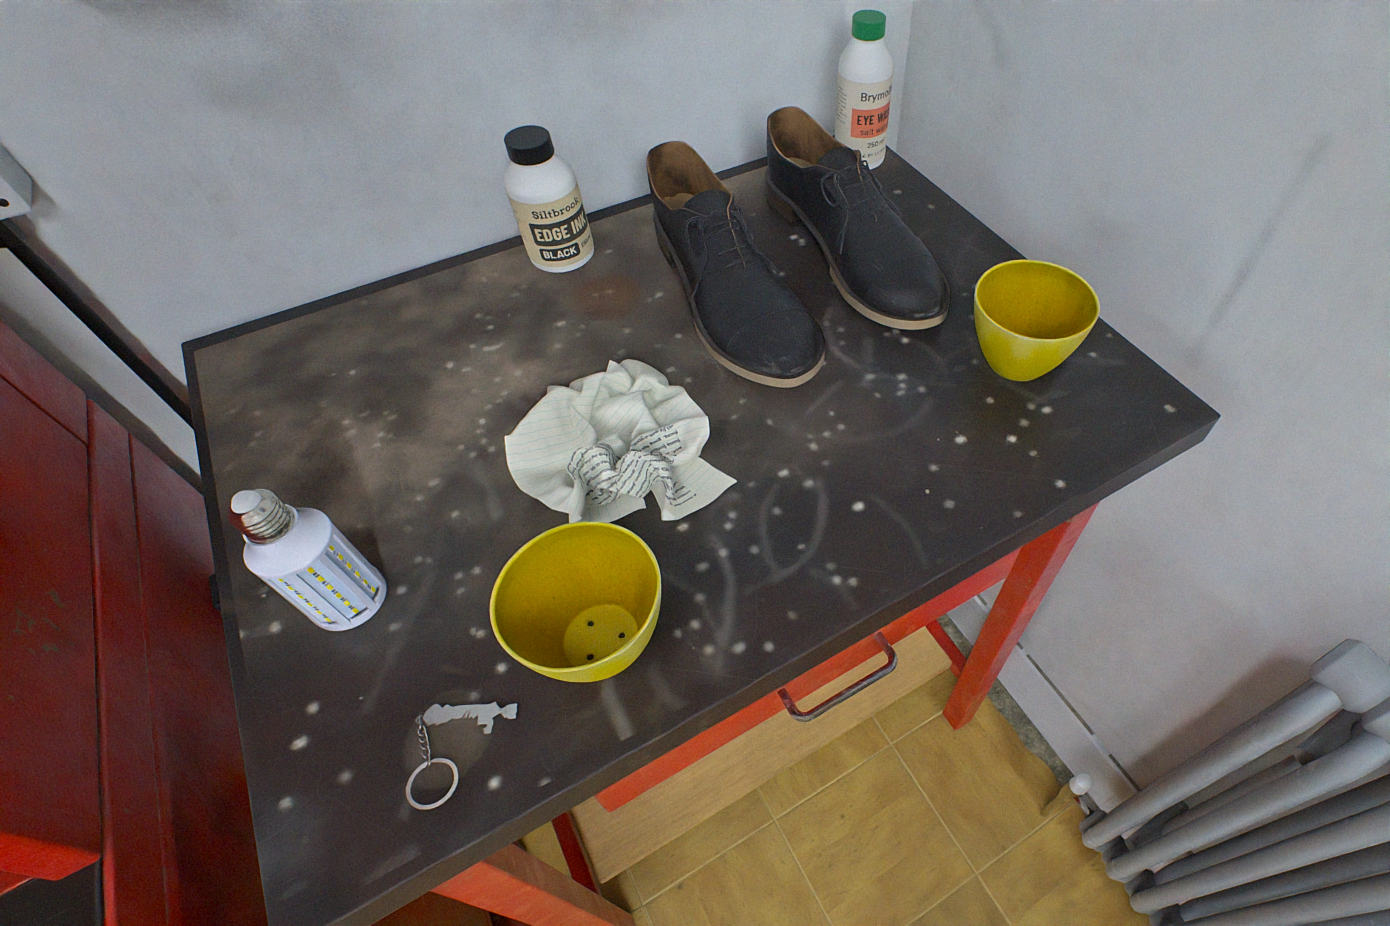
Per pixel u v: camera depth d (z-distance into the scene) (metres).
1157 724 1.001
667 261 0.731
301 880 0.408
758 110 0.821
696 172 0.719
